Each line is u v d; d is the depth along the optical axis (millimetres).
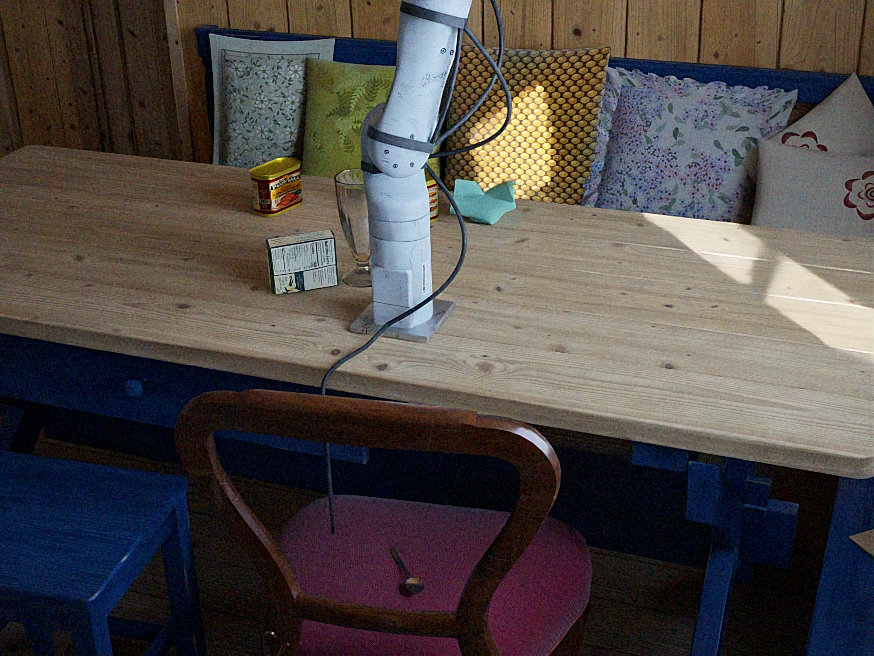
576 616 1941
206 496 1651
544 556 1945
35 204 2533
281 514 2892
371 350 1965
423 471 2379
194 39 3507
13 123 4647
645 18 3051
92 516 2124
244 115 3331
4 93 4594
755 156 2910
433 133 1864
